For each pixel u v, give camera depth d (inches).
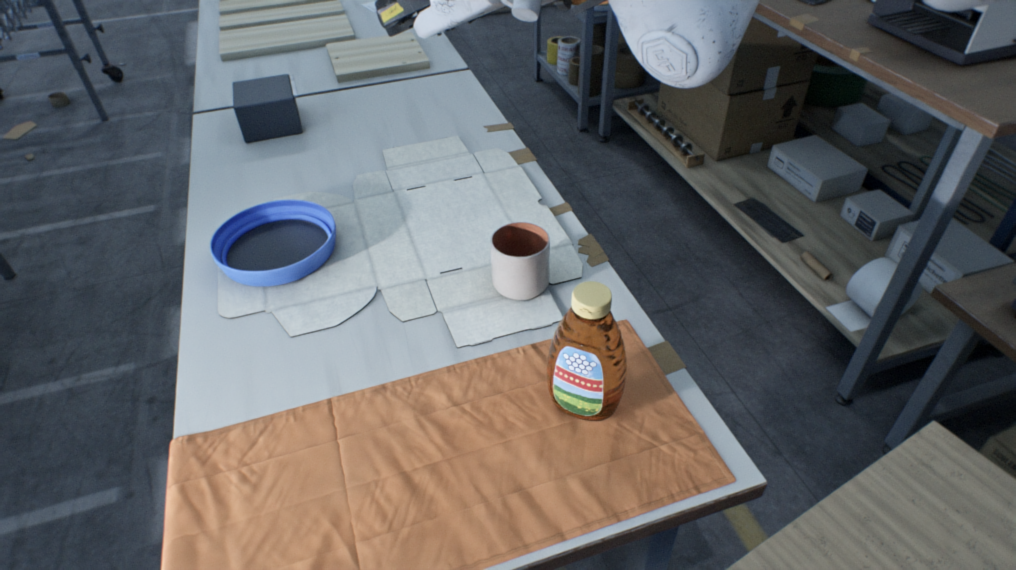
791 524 25.94
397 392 30.62
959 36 52.23
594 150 114.36
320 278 36.88
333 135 49.63
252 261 37.93
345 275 37.01
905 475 27.43
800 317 82.05
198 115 52.75
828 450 67.52
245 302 35.55
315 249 38.65
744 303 84.25
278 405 30.31
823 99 107.89
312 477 27.35
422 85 55.80
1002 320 50.88
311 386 31.10
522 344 32.74
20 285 91.35
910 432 63.44
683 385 30.47
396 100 53.79
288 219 40.97
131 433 71.82
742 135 95.41
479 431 28.83
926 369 75.20
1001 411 70.58
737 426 70.05
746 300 84.66
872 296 68.90
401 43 61.12
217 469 27.78
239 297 35.87
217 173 45.95
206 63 60.63
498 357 32.08
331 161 46.74
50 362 80.19
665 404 29.63
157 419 73.13
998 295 52.97
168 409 74.14
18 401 75.74
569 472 27.14
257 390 31.02
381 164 46.23
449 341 33.04
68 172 113.90
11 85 141.79
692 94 98.56
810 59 90.22
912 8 55.54
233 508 26.41
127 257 95.40
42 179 112.38
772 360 76.87
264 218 40.61
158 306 87.23
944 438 28.72
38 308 87.65
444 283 36.23
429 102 53.34
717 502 26.20
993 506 26.30
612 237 95.53
